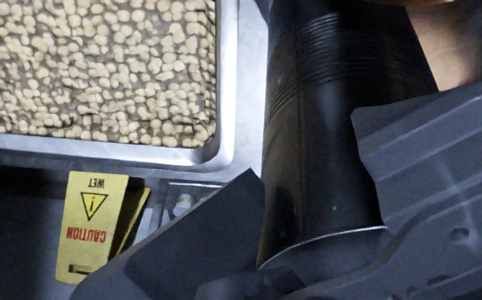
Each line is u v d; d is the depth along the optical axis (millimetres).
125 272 100
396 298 73
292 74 196
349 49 185
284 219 148
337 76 175
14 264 1780
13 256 1807
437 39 291
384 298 69
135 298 103
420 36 291
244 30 303
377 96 162
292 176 157
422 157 69
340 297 71
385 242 220
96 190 1681
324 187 142
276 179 166
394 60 180
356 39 189
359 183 137
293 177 156
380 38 190
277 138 182
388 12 211
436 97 71
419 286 66
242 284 73
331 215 134
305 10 223
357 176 139
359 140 76
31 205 1999
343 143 151
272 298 81
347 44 188
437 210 59
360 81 169
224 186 148
